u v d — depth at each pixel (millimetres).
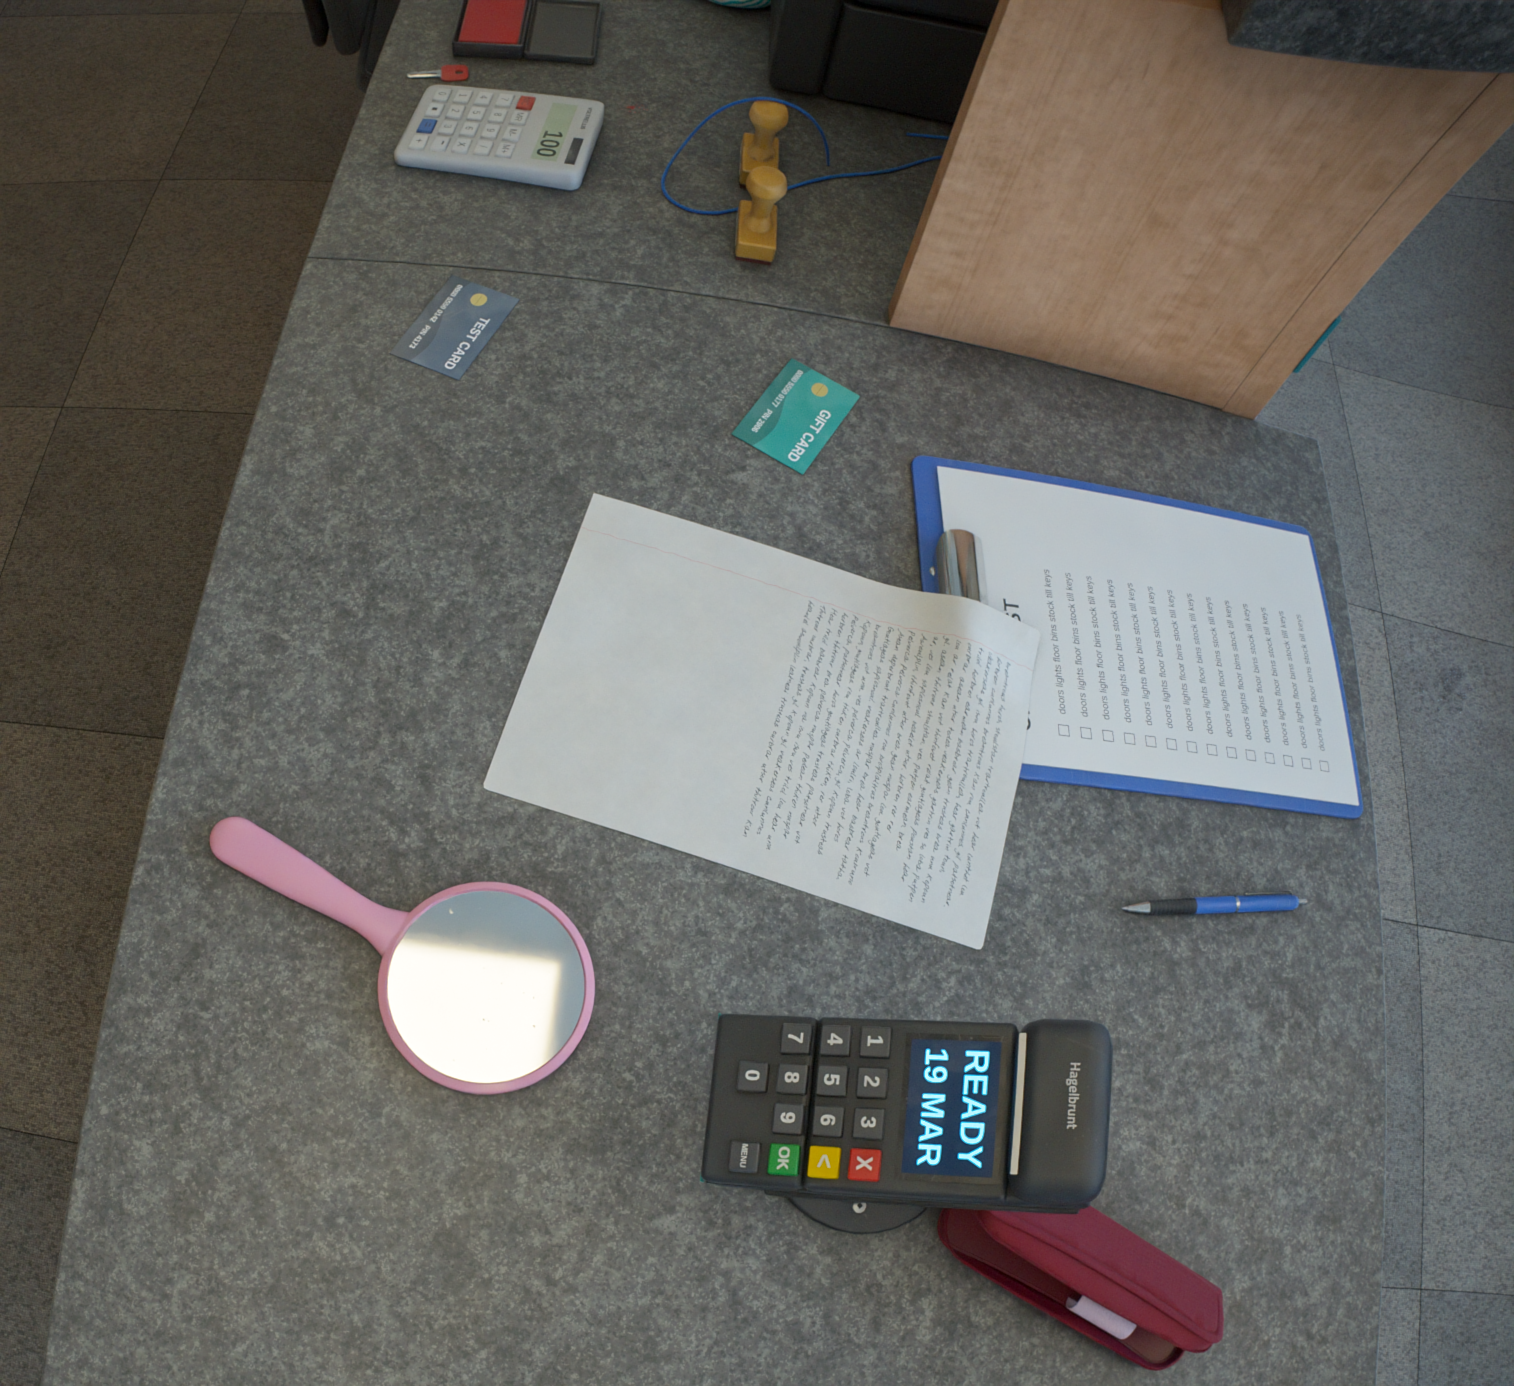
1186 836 712
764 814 711
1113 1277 594
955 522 763
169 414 1654
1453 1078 1411
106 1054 673
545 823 710
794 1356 633
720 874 702
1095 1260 599
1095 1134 506
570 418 784
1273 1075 672
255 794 713
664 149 861
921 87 845
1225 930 696
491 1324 637
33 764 1511
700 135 866
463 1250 647
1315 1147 660
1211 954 692
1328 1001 684
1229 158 597
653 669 734
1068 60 564
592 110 848
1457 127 556
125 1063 671
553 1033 667
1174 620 748
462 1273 644
